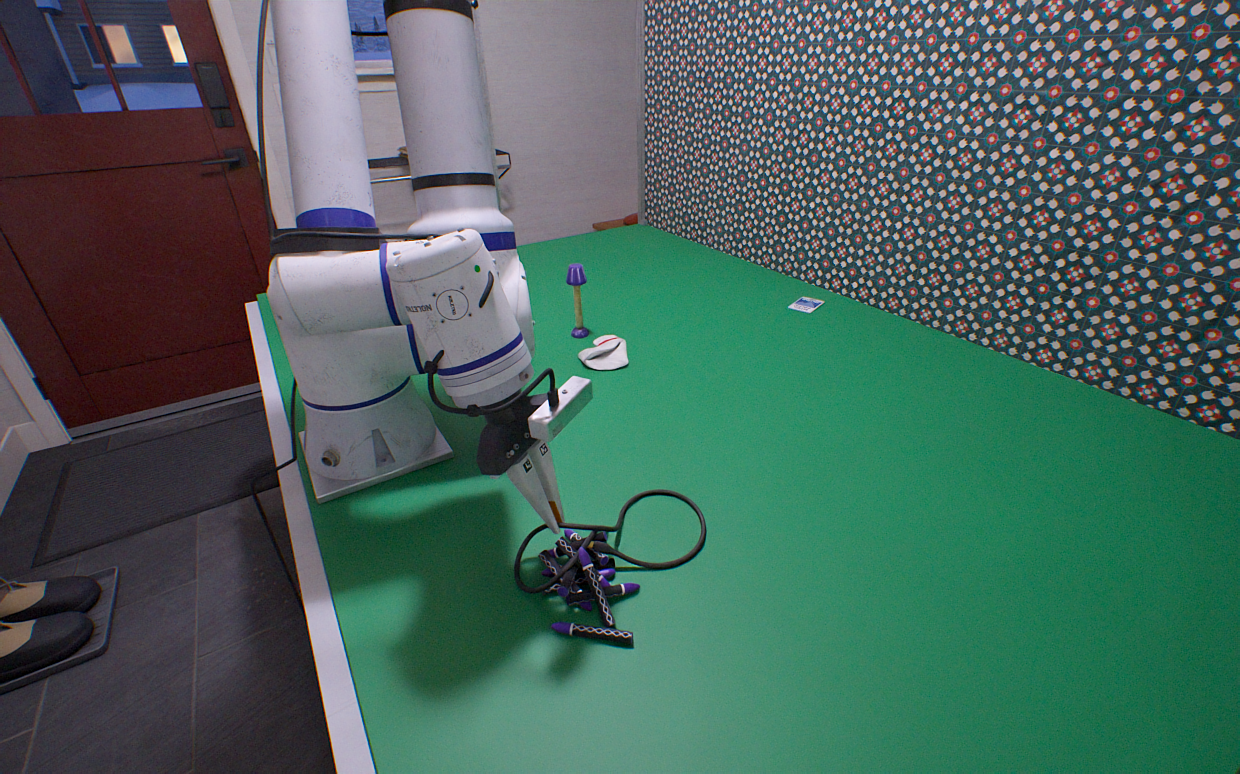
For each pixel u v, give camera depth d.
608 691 0.592
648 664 0.618
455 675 0.610
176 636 1.511
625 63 2.894
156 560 1.741
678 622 0.662
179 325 2.345
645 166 2.105
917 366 1.185
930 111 1.215
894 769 0.524
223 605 1.593
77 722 1.317
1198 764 0.523
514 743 0.549
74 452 2.232
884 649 0.628
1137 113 0.943
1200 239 0.922
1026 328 1.175
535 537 0.783
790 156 1.549
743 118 1.651
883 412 1.037
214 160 2.139
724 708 0.575
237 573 1.691
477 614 0.676
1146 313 1.005
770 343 1.290
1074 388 1.099
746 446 0.955
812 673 0.605
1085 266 1.061
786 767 0.527
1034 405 1.049
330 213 0.659
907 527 0.788
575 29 2.698
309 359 0.801
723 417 1.032
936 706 0.573
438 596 0.700
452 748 0.546
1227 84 0.851
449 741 0.552
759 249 1.741
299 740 1.274
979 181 1.172
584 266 1.779
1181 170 0.918
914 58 1.212
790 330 1.348
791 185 1.573
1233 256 0.896
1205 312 0.941
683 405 1.069
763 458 0.926
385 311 0.671
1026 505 0.821
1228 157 0.871
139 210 2.136
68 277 2.105
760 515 0.813
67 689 1.387
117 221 2.115
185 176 2.167
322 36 0.680
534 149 2.823
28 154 1.921
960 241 1.237
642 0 1.860
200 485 2.037
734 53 1.612
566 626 0.646
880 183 1.354
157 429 2.364
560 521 0.728
